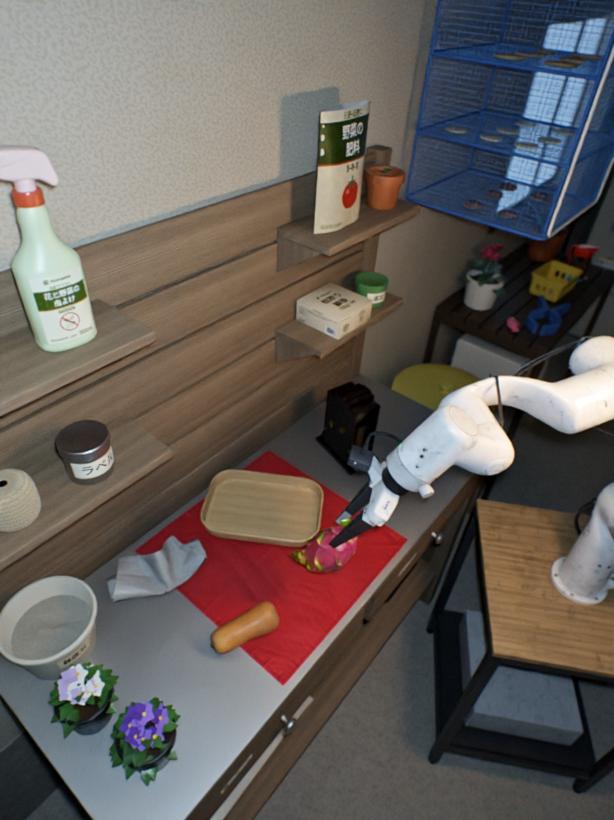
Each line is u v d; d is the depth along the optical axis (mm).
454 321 2046
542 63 1085
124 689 945
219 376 1175
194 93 859
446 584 1695
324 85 1076
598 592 1239
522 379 841
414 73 1293
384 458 1415
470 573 2092
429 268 1878
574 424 816
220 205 956
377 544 1204
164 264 919
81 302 709
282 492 1301
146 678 961
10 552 764
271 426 1447
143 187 864
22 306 757
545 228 1232
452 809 1504
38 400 847
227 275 1051
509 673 1551
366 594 1109
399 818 1483
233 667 983
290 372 1398
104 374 926
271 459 1391
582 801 1534
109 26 716
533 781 1566
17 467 873
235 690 952
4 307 738
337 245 1049
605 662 1134
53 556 1029
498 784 1556
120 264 851
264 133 1011
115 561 1140
